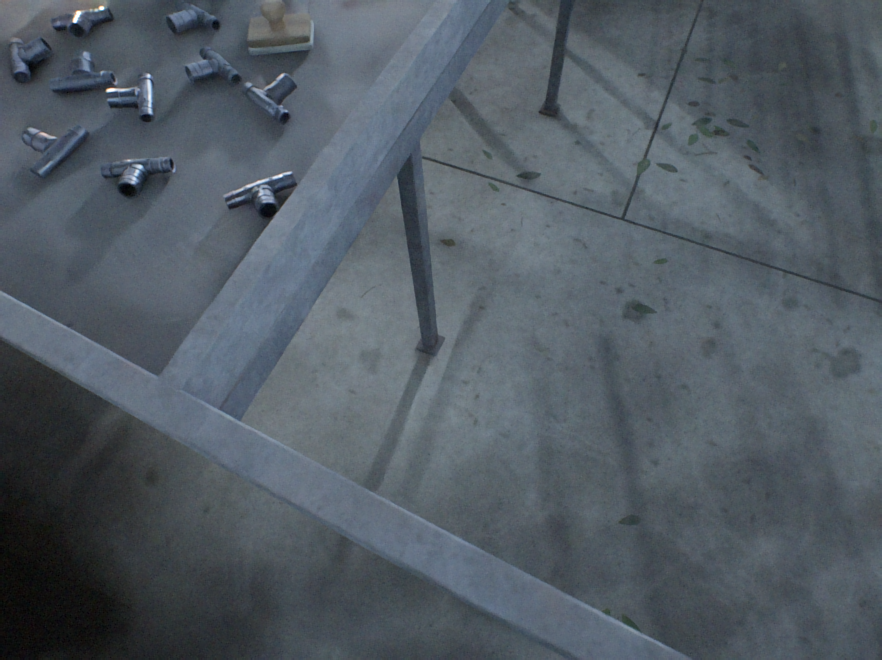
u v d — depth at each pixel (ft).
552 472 3.924
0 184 2.221
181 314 1.911
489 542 3.714
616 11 6.402
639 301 4.563
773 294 4.566
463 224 4.975
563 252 4.809
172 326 1.890
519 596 1.271
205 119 2.367
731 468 3.905
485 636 3.450
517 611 1.256
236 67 2.525
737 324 4.442
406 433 4.083
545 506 3.816
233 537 3.761
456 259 4.799
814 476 3.863
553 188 5.150
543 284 4.660
